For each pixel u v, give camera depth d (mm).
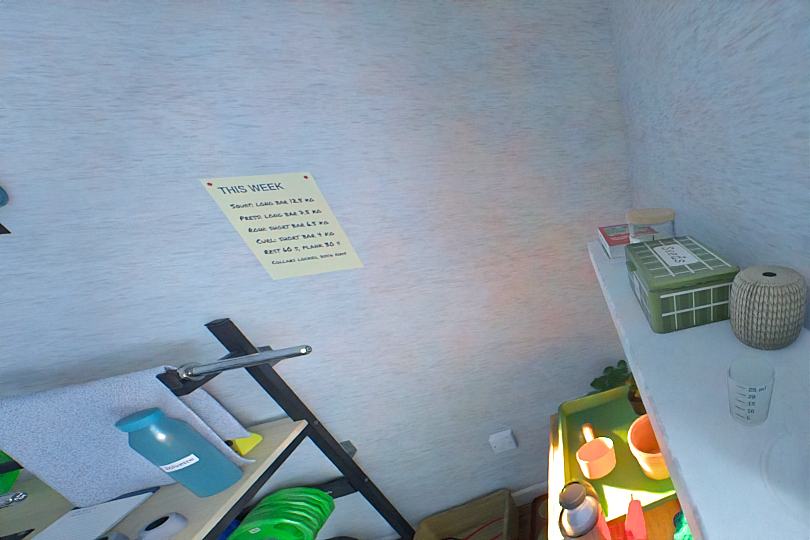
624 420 899
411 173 861
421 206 900
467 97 833
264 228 807
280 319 901
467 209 941
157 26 629
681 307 340
